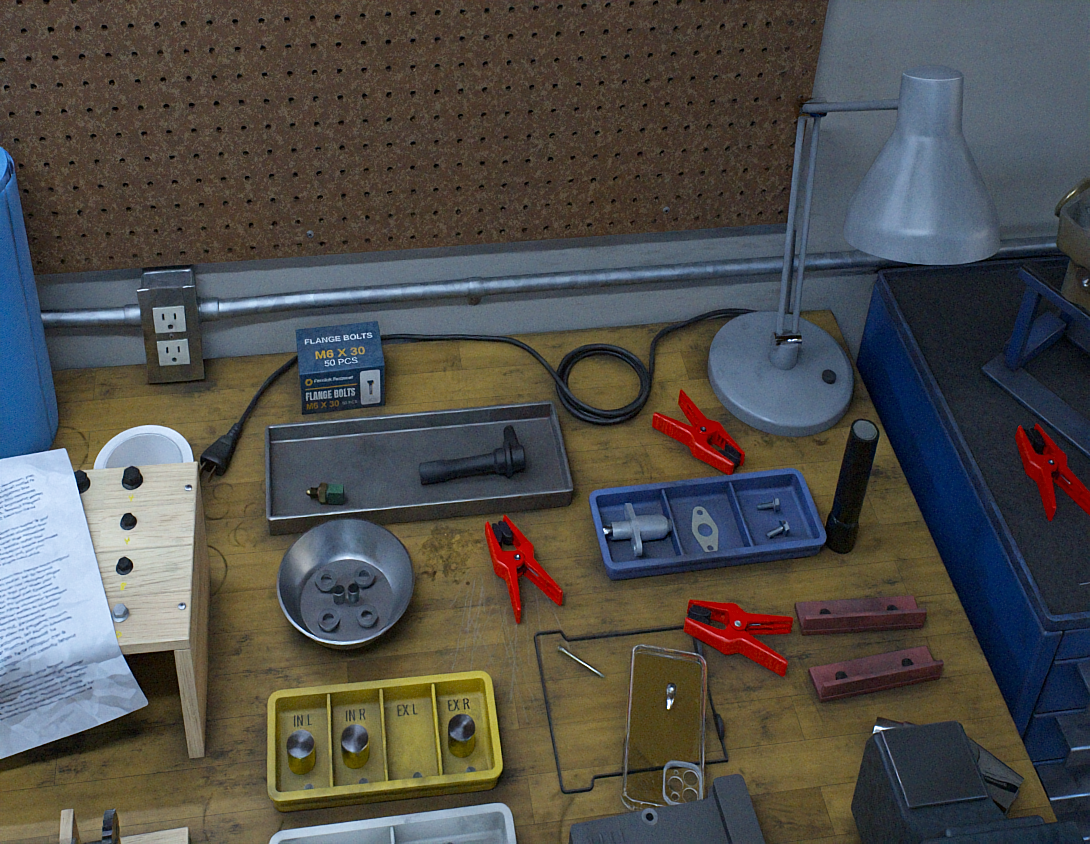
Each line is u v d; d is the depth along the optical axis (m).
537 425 1.502
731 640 1.299
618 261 1.590
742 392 1.531
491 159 1.461
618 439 1.499
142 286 1.458
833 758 1.238
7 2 1.283
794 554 1.388
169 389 1.521
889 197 1.154
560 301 1.609
